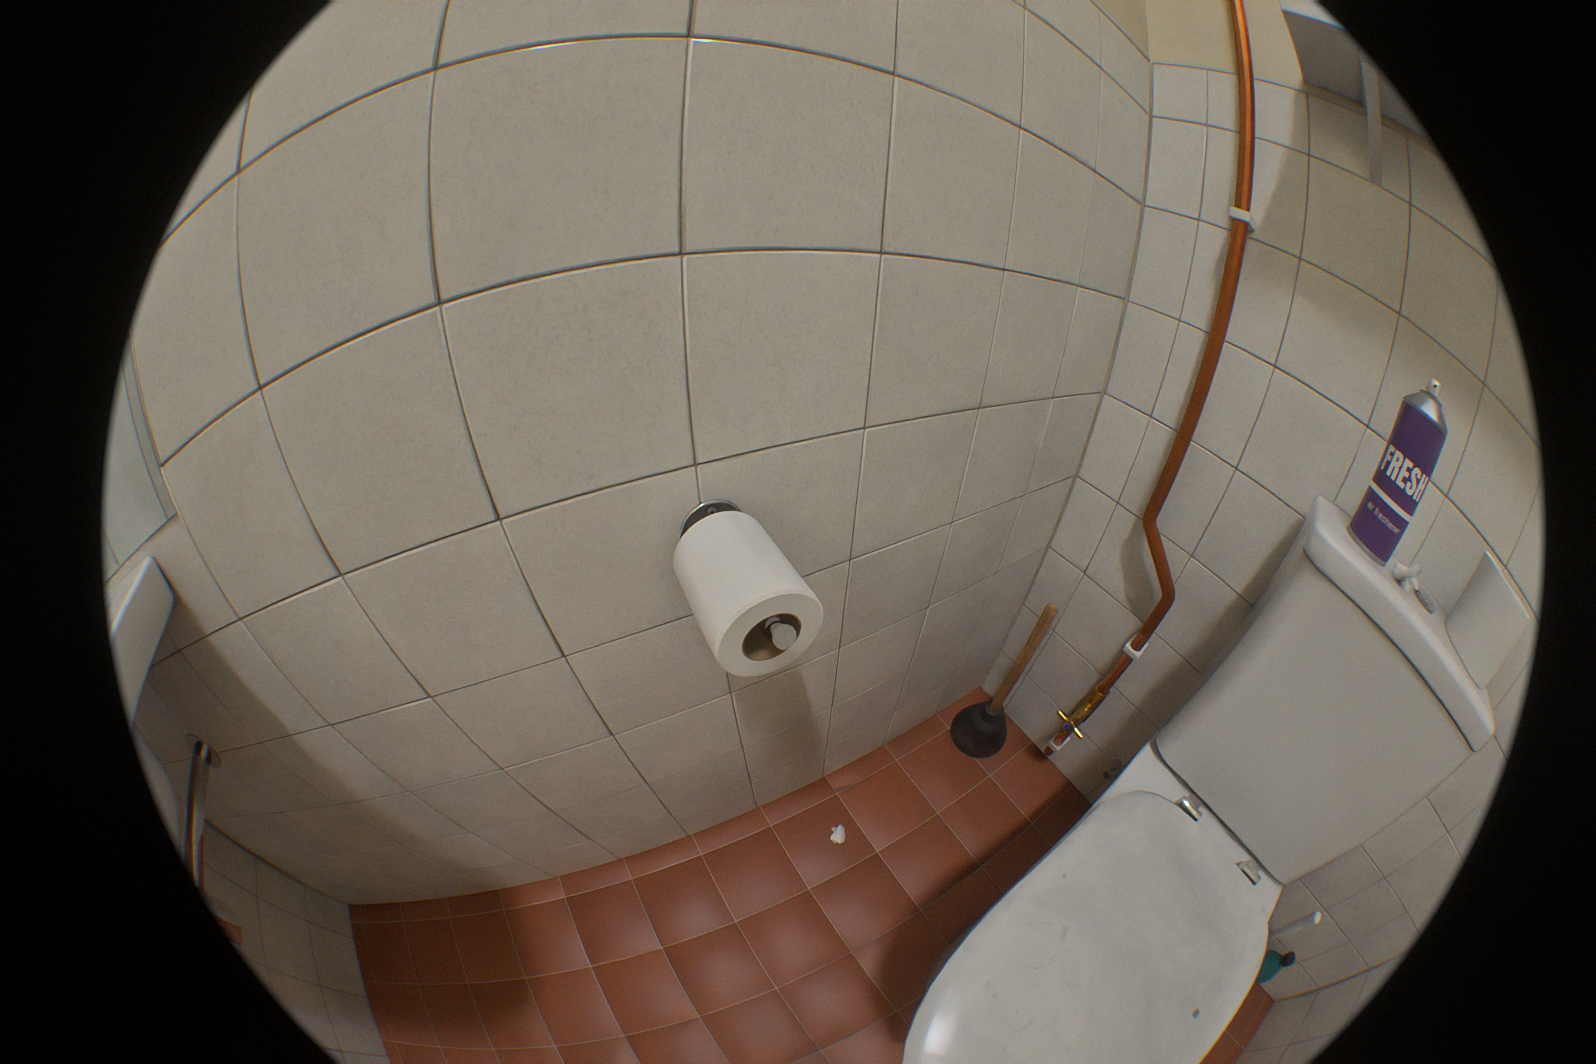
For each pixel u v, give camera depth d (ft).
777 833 2.396
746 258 0.822
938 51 0.648
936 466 1.517
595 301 0.717
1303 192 0.608
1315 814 0.683
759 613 0.887
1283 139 0.542
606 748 1.449
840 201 0.834
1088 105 0.892
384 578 0.707
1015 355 1.413
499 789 1.262
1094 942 0.798
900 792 2.659
